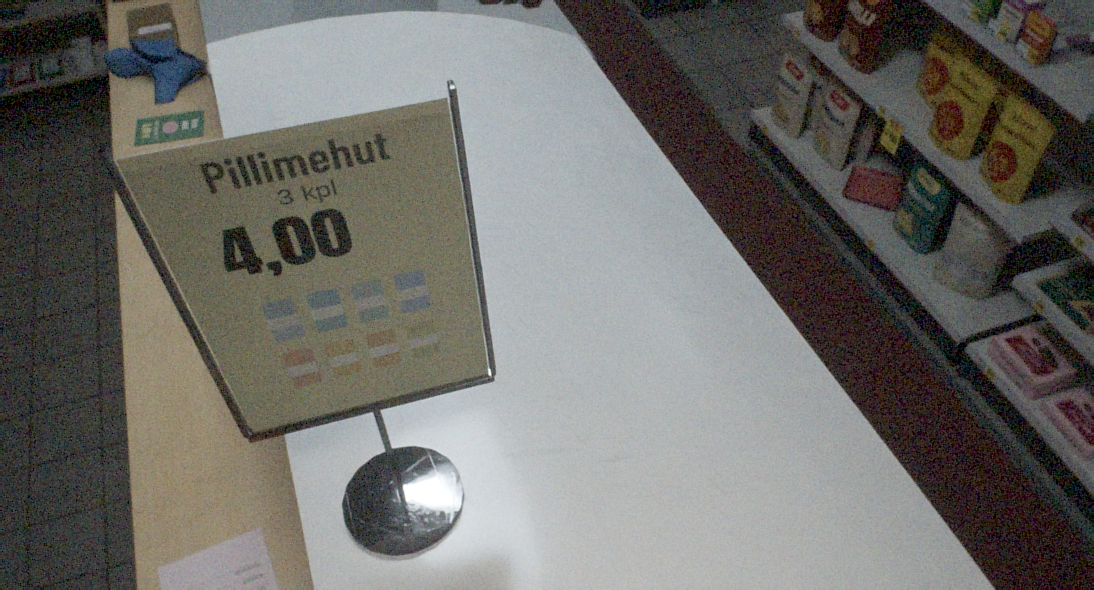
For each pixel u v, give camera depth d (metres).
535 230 1.035
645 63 3.903
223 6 1.713
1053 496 2.398
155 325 1.599
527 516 0.758
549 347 0.899
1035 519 2.352
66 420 2.589
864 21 2.760
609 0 4.286
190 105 2.073
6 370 2.718
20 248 3.097
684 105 3.682
